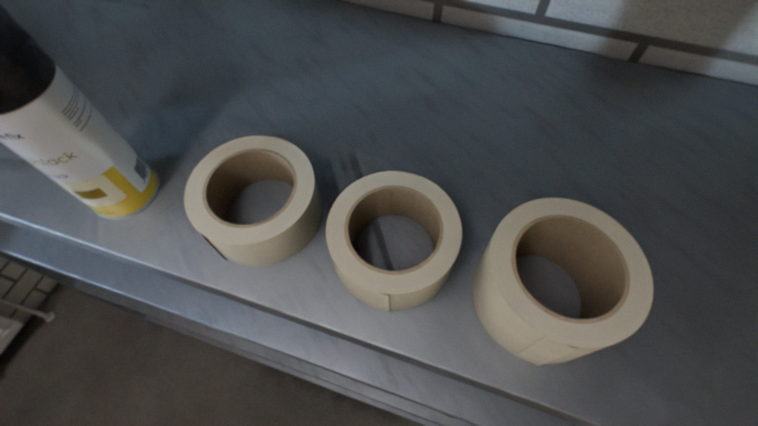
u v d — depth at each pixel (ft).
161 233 1.269
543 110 1.510
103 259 2.628
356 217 1.178
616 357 1.081
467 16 1.714
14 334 4.841
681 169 1.375
